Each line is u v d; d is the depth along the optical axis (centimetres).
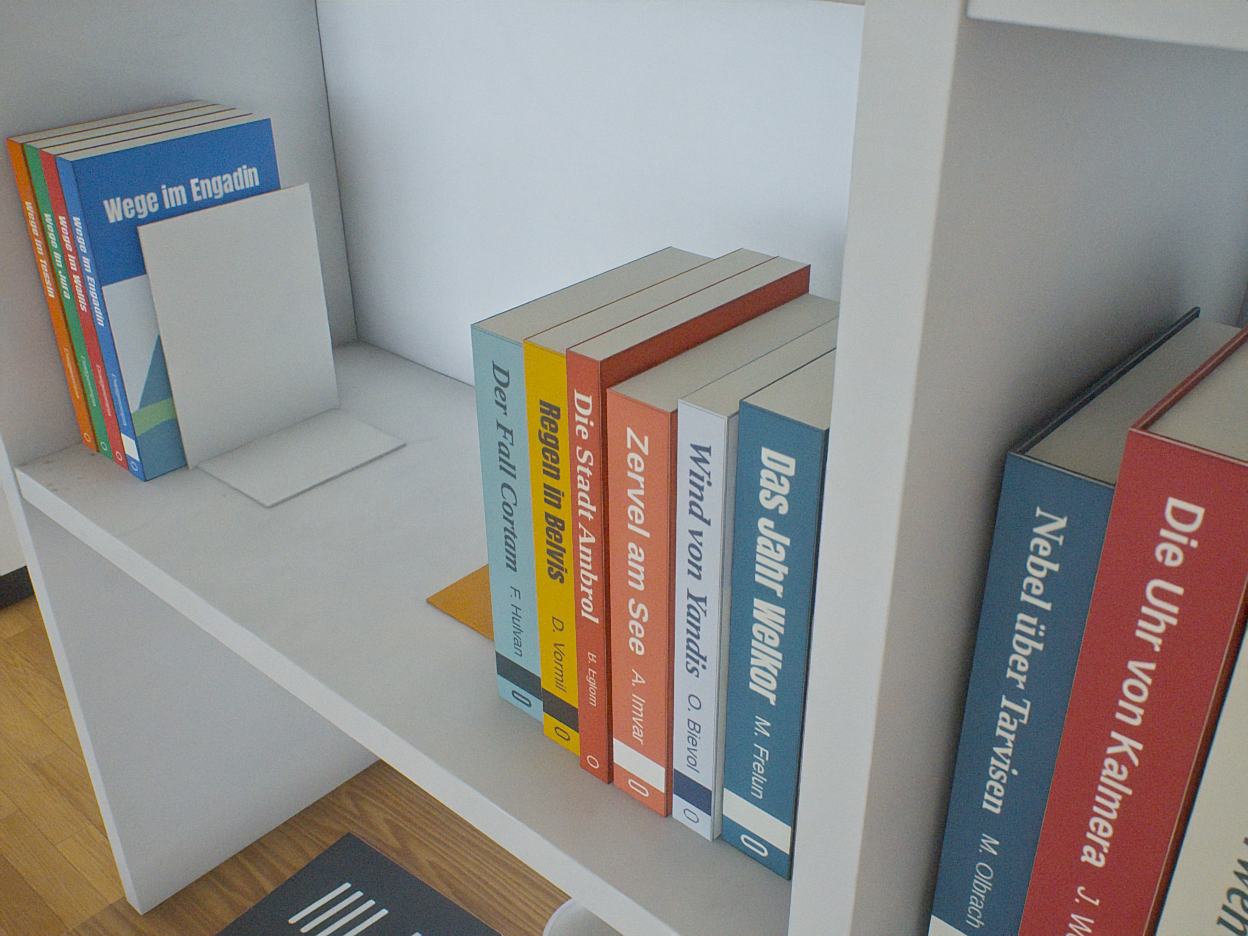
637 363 42.6
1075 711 33.0
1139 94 32.6
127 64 71.4
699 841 47.8
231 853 98.2
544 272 74.4
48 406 74.6
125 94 71.9
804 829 36.7
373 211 83.7
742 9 58.0
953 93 25.0
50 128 69.3
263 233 72.1
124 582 82.6
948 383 29.4
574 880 47.5
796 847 37.3
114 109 71.7
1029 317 31.9
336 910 92.6
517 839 49.3
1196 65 35.1
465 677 56.5
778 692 42.4
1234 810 31.3
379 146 80.6
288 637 59.3
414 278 83.5
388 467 73.8
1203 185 39.2
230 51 75.9
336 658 57.8
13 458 74.0
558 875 48.1
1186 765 31.3
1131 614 30.7
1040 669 34.2
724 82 60.3
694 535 41.6
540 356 43.6
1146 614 30.5
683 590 43.1
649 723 47.1
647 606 44.5
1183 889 33.3
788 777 43.7
